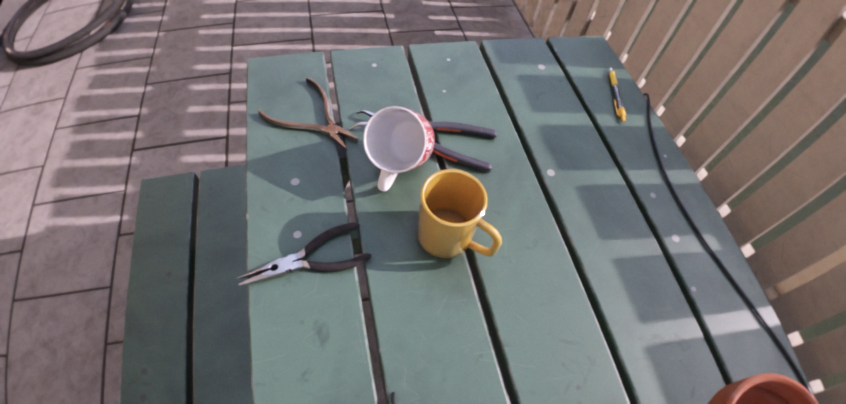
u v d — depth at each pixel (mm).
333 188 578
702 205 637
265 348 458
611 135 693
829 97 744
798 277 931
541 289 533
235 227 844
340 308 492
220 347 719
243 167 923
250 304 482
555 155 655
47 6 1826
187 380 688
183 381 681
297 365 453
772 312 549
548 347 494
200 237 824
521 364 480
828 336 802
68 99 1512
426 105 686
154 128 1480
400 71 718
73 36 1584
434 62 740
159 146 1442
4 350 1003
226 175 907
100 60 1639
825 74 742
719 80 1019
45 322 1073
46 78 1562
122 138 1441
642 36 1266
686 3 1077
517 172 629
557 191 618
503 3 2132
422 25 1957
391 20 1951
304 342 467
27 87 1527
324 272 513
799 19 772
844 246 804
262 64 693
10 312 1067
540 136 673
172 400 662
